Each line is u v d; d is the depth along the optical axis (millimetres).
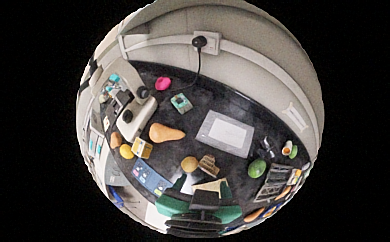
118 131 324
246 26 107
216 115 362
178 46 298
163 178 242
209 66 323
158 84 403
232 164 273
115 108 207
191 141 316
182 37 231
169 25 196
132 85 236
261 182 217
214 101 393
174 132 294
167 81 413
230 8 57
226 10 74
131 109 324
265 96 269
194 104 387
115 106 222
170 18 154
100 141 328
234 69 272
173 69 423
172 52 344
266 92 254
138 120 299
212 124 345
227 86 341
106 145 367
